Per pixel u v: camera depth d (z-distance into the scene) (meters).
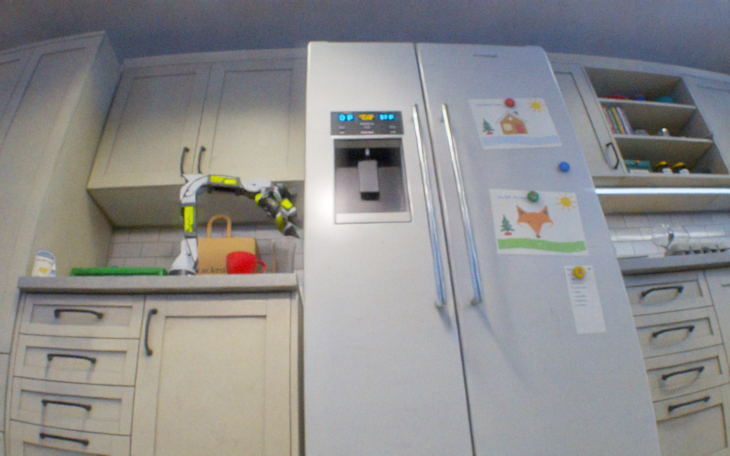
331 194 1.434
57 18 2.392
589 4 2.590
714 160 2.271
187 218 1.712
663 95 2.634
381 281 1.306
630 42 2.834
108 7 2.405
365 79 1.674
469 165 1.509
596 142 2.191
